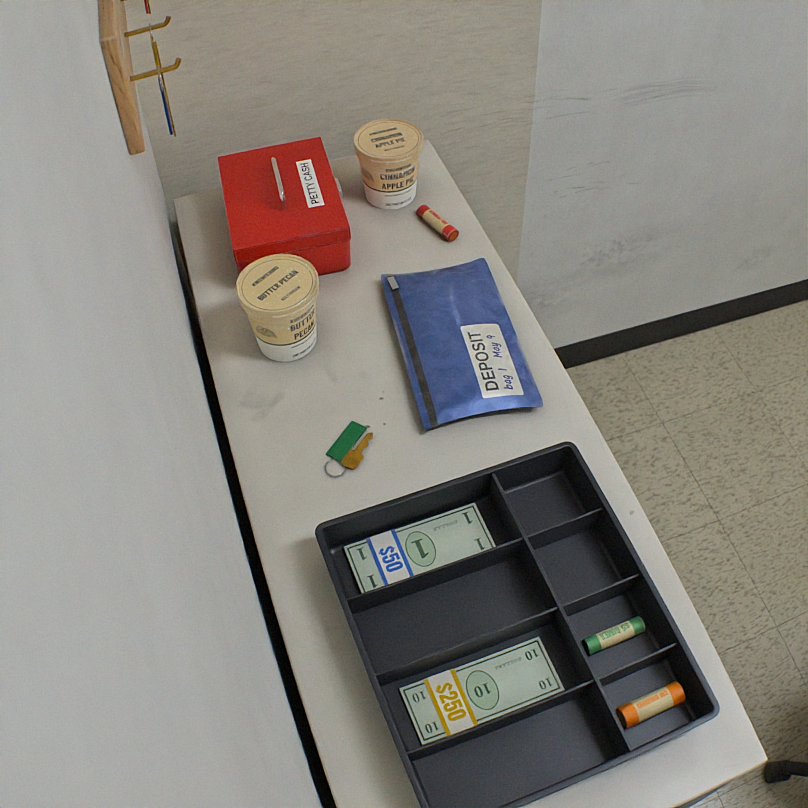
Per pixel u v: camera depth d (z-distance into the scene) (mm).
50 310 241
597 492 930
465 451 1028
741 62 1591
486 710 830
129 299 473
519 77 1475
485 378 1057
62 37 395
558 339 2142
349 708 841
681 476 2045
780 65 1625
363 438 1035
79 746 144
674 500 2005
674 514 1982
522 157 1632
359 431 1044
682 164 1784
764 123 1755
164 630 284
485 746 810
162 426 476
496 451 1027
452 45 1379
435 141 1535
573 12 1392
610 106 1593
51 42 350
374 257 1229
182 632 322
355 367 1108
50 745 128
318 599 916
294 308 1025
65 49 401
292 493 997
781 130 1789
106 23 664
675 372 2239
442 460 1021
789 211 2037
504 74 1461
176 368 708
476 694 841
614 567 926
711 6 1454
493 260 1221
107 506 251
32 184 252
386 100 1430
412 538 948
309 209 1168
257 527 970
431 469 1014
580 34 1435
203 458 737
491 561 923
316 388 1089
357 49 1330
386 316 1160
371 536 956
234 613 581
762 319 2351
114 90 689
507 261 1855
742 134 1763
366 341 1134
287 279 1058
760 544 1923
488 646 871
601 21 1423
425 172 1345
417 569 925
